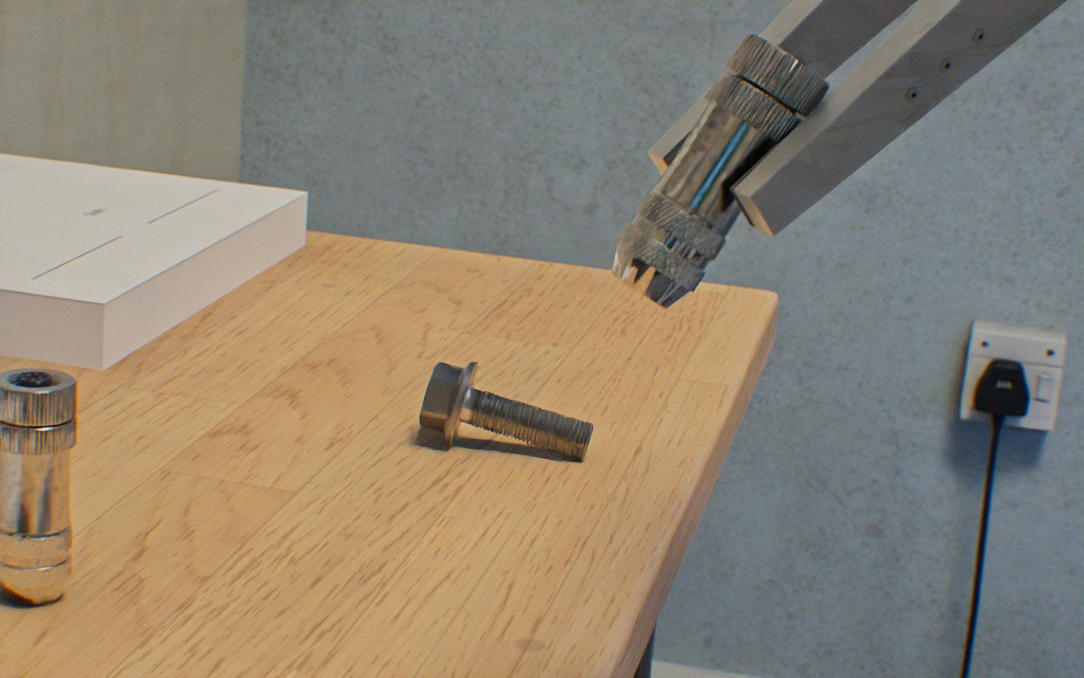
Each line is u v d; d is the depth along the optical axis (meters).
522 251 1.965
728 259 1.923
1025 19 0.397
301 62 1.966
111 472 0.574
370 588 0.508
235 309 0.755
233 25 1.933
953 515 1.937
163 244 0.747
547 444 0.616
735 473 1.974
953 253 1.876
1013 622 1.951
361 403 0.656
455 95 1.941
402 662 0.468
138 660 0.456
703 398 0.694
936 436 1.922
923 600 1.965
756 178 0.384
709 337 0.773
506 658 0.475
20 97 1.508
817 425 1.945
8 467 0.469
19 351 0.672
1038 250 1.859
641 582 0.529
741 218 1.911
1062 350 1.835
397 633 0.483
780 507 1.973
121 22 1.673
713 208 0.393
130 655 0.458
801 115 0.393
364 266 0.837
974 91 1.836
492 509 0.571
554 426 0.615
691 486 0.609
